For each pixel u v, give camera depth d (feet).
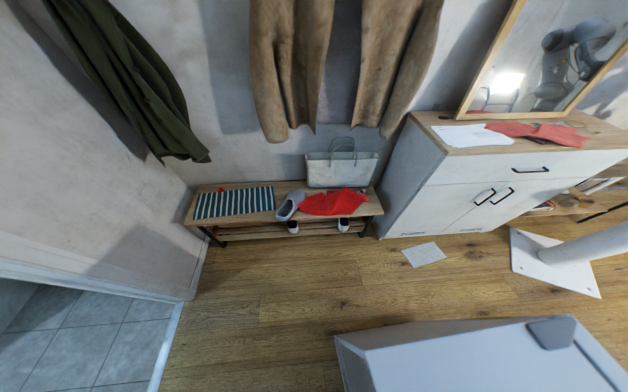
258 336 3.560
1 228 1.572
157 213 3.259
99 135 2.427
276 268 4.400
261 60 2.037
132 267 2.701
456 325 1.938
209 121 2.960
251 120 3.003
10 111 1.686
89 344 3.449
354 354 1.751
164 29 2.042
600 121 2.907
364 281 4.237
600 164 2.824
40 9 1.850
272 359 3.347
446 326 1.994
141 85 2.041
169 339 3.505
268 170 3.975
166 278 3.317
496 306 3.945
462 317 3.807
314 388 3.117
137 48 2.089
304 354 3.398
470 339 1.377
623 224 3.385
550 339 1.358
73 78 2.200
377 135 3.451
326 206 3.702
